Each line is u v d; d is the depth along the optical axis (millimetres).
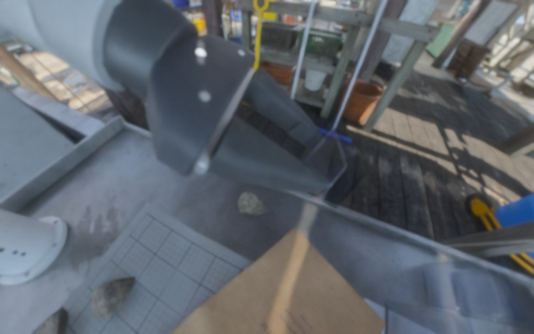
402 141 1665
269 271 243
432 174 1392
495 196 1250
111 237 266
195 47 92
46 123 777
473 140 1765
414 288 229
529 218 822
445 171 1421
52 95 1699
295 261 254
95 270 229
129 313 200
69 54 67
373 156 1504
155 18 70
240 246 273
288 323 199
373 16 974
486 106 2432
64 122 1038
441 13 5050
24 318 183
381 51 1573
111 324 190
